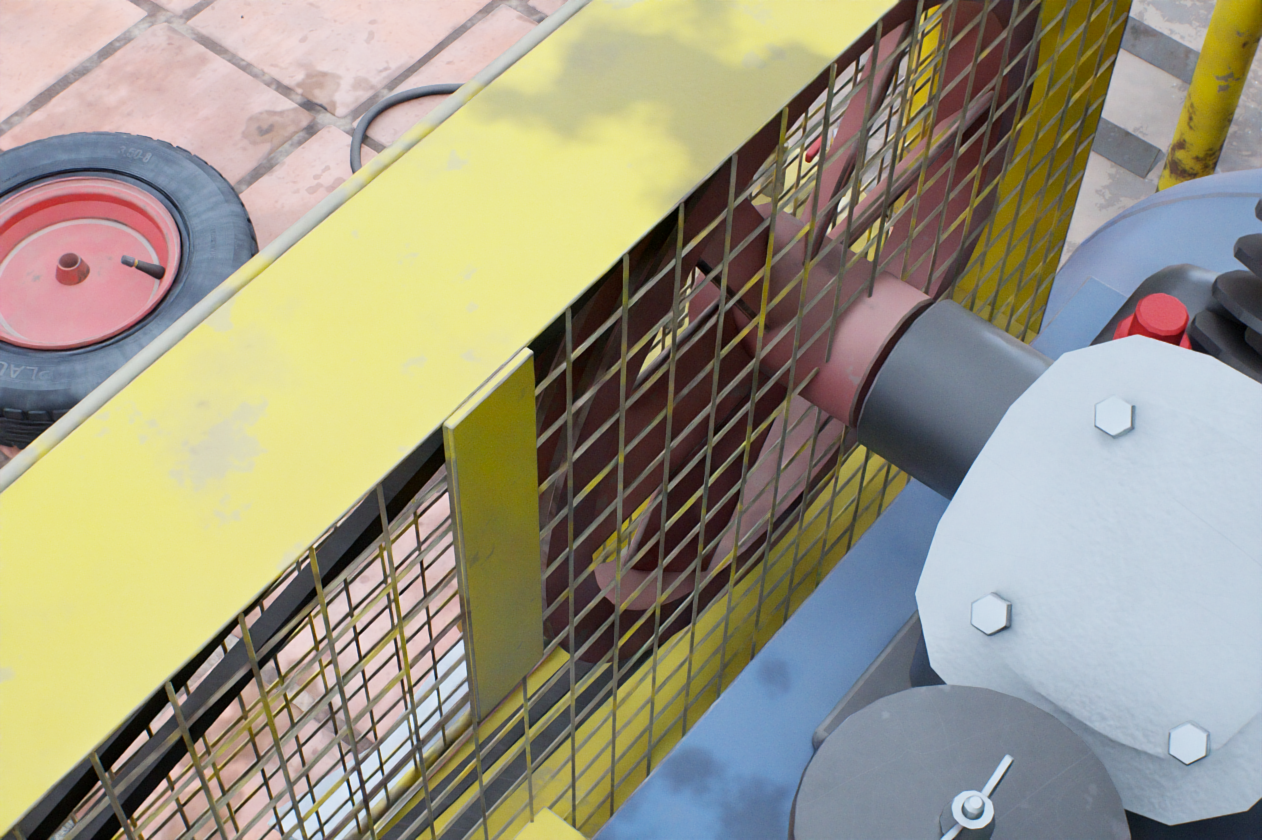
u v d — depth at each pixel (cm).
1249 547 59.9
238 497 60.5
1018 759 57.4
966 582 63.5
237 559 59.2
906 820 56.3
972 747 57.7
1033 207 114.7
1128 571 61.2
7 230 203.8
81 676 56.8
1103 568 61.5
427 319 64.7
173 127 221.6
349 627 65.0
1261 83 227.0
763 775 94.0
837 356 89.6
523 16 232.4
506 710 106.6
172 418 62.3
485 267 66.0
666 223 76.7
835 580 100.3
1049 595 62.1
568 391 68.4
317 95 224.6
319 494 60.6
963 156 104.2
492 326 64.5
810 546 105.9
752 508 107.1
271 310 64.8
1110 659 61.2
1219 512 60.3
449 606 185.5
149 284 201.8
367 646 182.9
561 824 91.7
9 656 57.2
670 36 72.6
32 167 205.7
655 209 67.6
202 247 199.3
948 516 64.0
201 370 63.4
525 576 73.8
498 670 76.8
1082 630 61.6
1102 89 104.9
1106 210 214.8
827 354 89.5
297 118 222.5
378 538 63.4
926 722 58.3
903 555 101.2
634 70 71.5
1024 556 62.5
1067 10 90.9
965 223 96.3
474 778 97.4
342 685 66.3
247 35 230.5
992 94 99.6
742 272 86.2
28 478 60.9
